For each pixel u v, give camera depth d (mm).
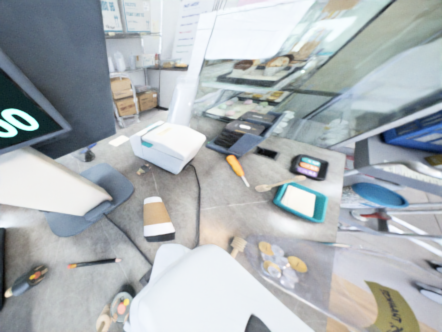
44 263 215
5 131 75
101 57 110
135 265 208
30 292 190
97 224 259
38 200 152
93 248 228
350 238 858
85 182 195
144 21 1381
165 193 306
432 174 290
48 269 209
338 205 265
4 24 66
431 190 336
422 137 423
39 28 74
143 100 2204
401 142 452
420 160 410
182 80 1926
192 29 1802
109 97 160
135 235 241
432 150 426
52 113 85
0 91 61
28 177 127
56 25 77
